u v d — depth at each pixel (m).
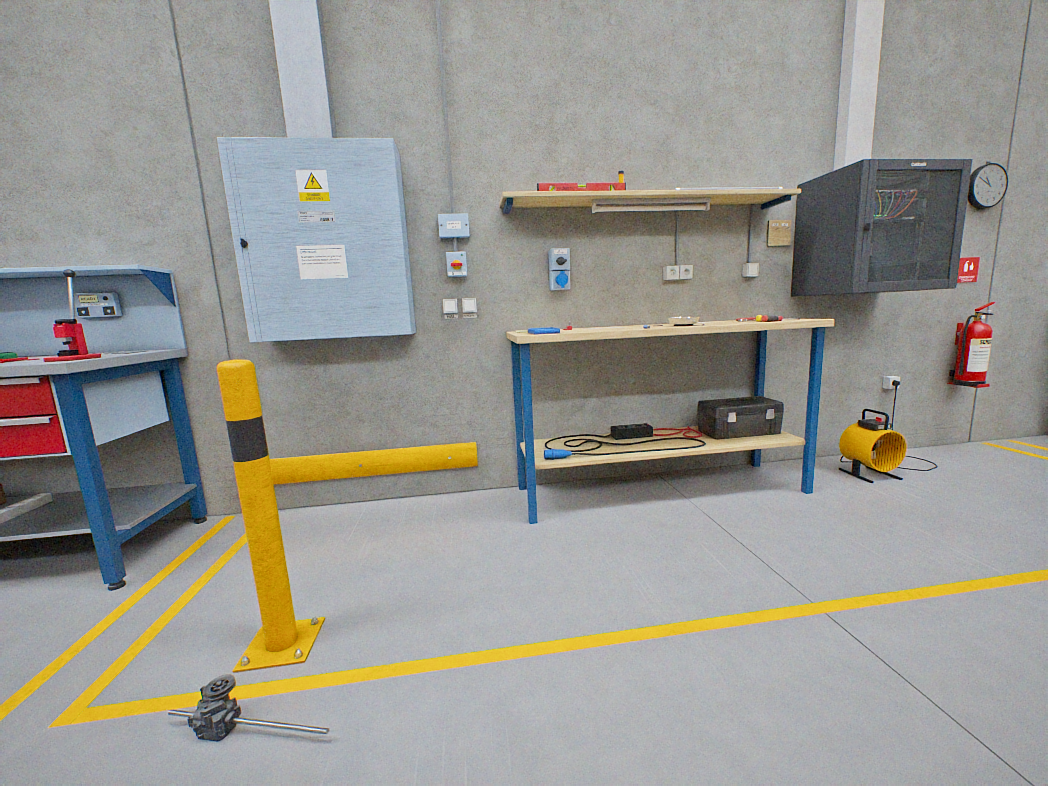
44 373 1.555
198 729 1.085
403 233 2.153
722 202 2.441
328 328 2.132
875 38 2.382
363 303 2.134
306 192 2.016
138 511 1.968
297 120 2.064
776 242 2.576
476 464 2.517
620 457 2.193
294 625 1.416
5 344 2.111
